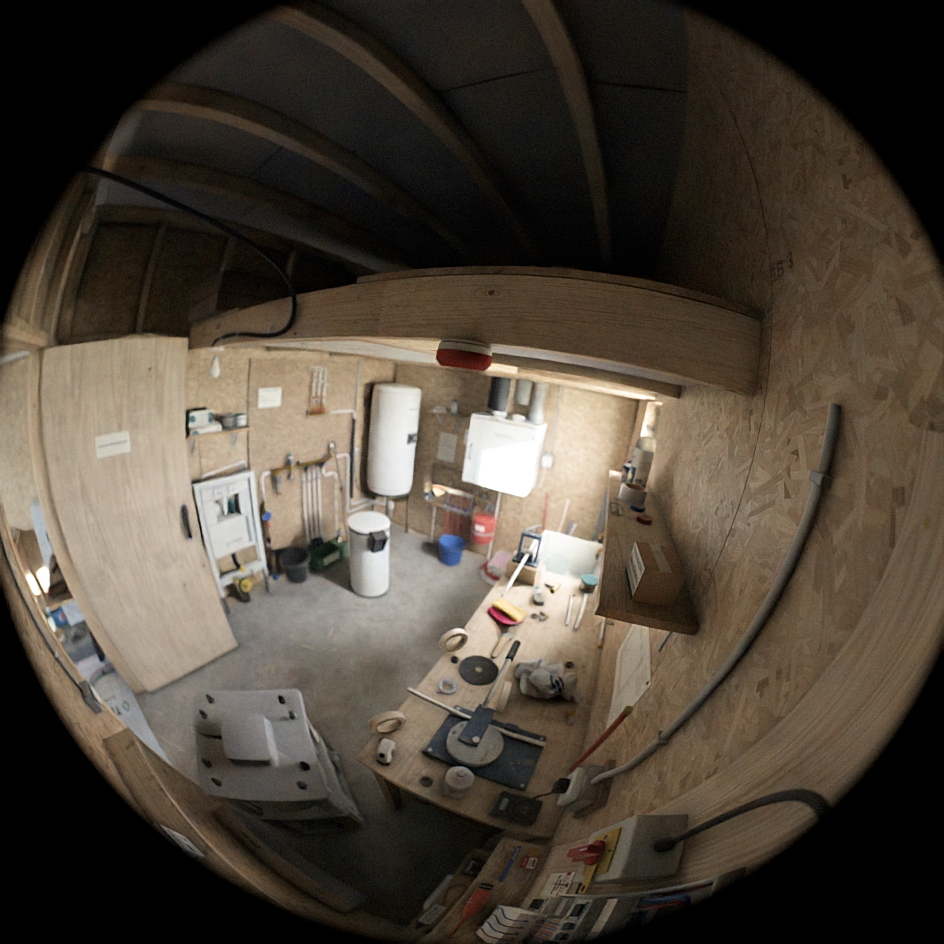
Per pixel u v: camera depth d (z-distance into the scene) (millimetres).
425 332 627
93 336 600
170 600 1002
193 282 1221
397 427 3019
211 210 1047
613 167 1054
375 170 1186
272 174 963
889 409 88
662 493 1010
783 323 289
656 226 1533
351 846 448
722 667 253
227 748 369
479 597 2704
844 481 153
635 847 87
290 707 664
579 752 637
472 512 3257
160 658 836
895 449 80
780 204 204
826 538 166
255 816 280
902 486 68
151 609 864
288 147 725
